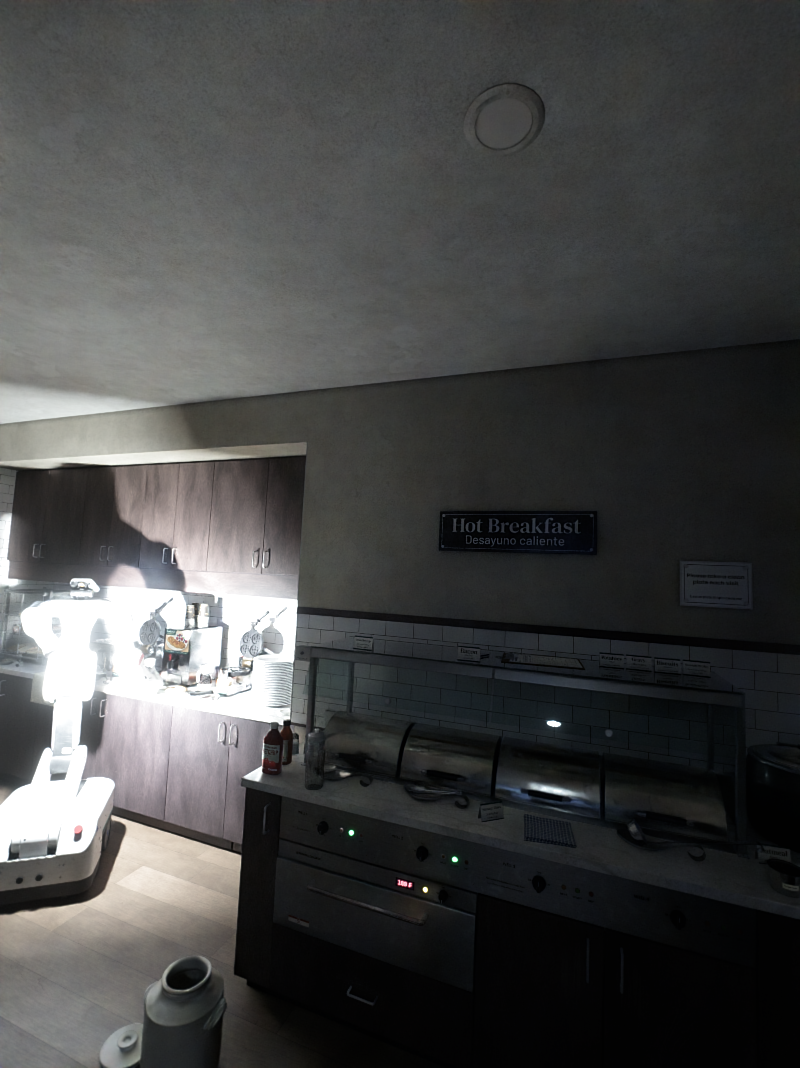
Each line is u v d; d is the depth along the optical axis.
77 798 2.682
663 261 1.562
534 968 1.521
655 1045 1.390
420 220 1.431
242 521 3.257
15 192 1.385
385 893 1.703
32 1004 1.832
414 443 2.571
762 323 1.898
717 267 1.578
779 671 1.922
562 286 1.722
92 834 2.460
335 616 2.636
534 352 2.236
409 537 2.531
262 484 3.228
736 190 1.266
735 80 0.989
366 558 2.607
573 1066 1.457
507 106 1.065
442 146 1.179
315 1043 1.738
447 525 2.443
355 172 1.268
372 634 2.555
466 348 2.228
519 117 1.089
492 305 1.865
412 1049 1.716
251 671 3.433
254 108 1.101
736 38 0.912
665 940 1.407
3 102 1.108
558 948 1.503
